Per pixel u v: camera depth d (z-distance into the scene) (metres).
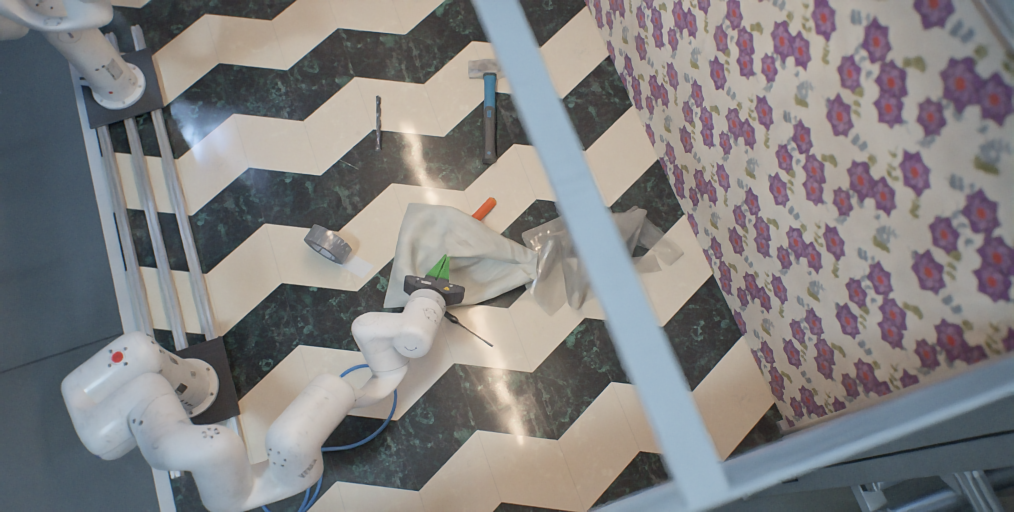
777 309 1.459
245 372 1.651
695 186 1.644
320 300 1.701
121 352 1.319
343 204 1.776
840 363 1.297
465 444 1.597
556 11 1.940
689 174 1.654
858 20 0.965
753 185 1.386
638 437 1.598
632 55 1.750
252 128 1.842
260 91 1.874
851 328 1.225
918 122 0.922
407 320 1.377
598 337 1.667
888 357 1.151
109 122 1.821
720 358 1.650
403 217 1.764
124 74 1.782
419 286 1.502
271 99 1.867
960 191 0.892
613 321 0.620
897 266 1.055
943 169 0.907
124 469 2.347
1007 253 0.854
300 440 1.205
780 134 1.238
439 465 1.584
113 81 1.763
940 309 0.997
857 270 1.154
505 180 1.791
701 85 1.457
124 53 1.913
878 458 1.441
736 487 0.594
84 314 2.506
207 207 1.777
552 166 0.666
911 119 0.932
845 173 1.101
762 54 1.211
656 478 1.571
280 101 1.865
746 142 1.358
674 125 1.646
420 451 1.593
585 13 1.937
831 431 0.606
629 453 1.587
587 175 0.662
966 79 0.828
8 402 2.417
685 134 1.605
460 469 1.581
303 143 1.828
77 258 2.569
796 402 1.517
